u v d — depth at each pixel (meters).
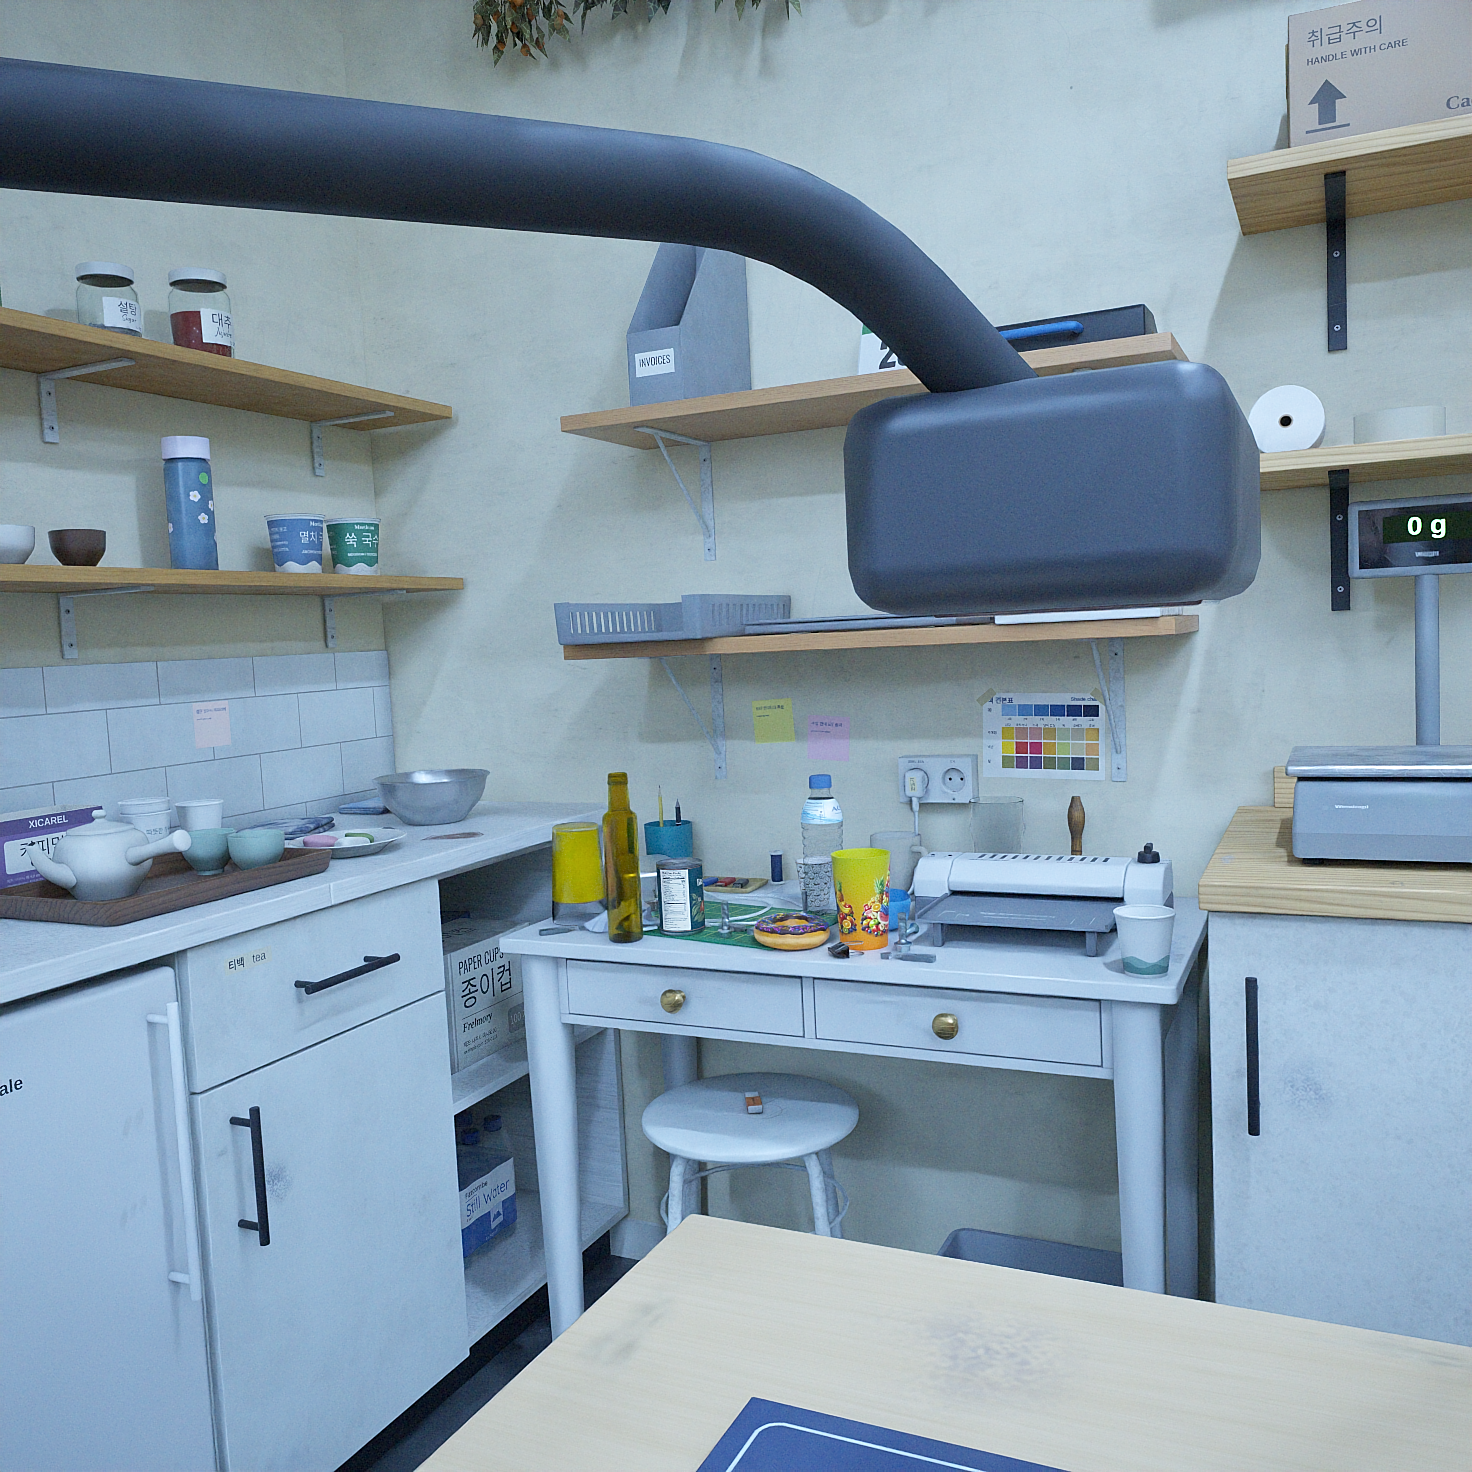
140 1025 1.424
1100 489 0.211
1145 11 1.848
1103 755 1.967
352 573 2.268
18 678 1.836
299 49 2.361
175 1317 1.462
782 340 2.132
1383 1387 0.438
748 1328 0.495
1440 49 1.484
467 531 2.442
